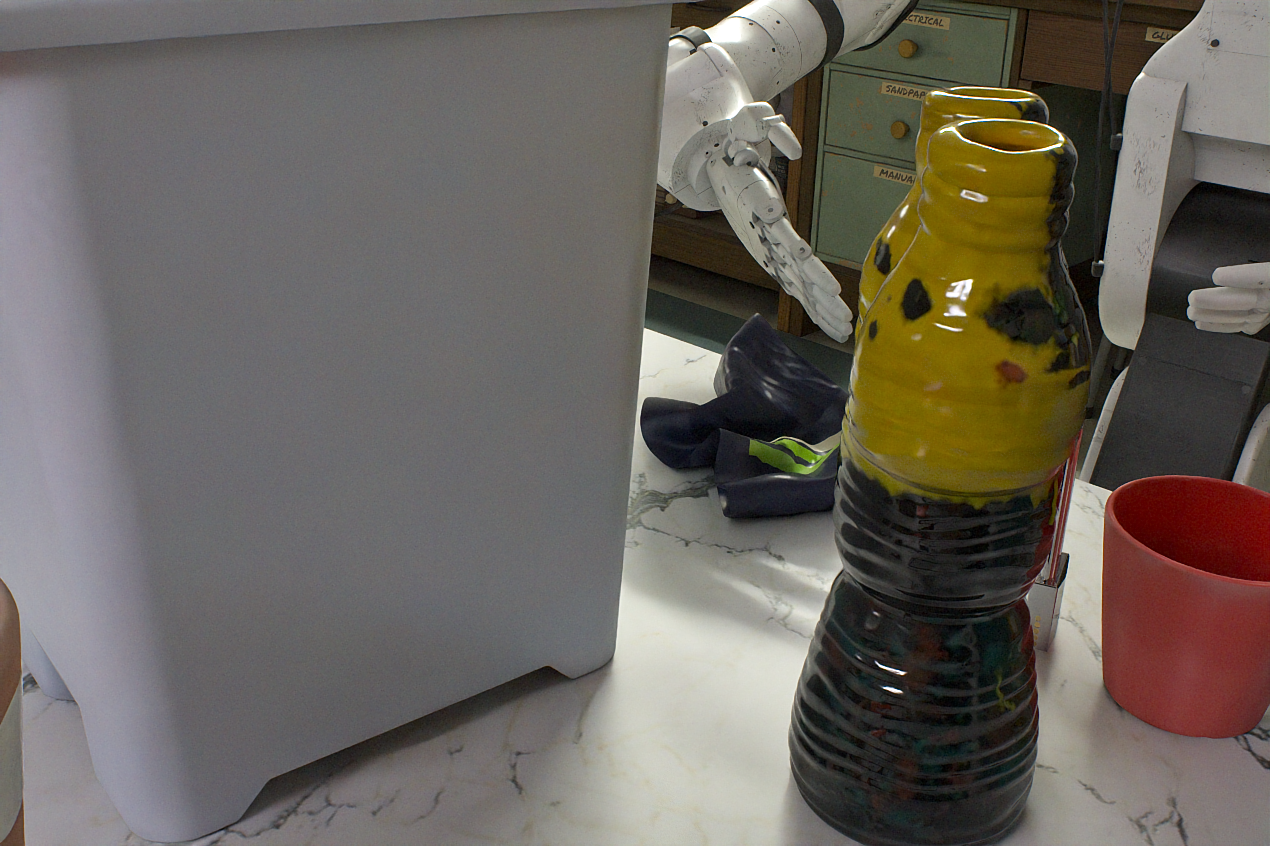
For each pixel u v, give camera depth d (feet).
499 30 1.619
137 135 1.389
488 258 1.735
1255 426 3.416
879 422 1.517
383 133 1.571
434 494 1.823
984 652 1.693
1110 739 2.041
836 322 2.824
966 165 1.389
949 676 1.694
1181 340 3.519
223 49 1.413
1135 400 3.576
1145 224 3.501
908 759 1.724
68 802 1.847
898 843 1.775
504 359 1.814
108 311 1.439
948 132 1.430
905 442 1.497
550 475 1.948
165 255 1.457
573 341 1.881
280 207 1.523
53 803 1.844
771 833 1.831
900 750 1.721
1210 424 3.449
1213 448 3.437
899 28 9.140
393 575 1.830
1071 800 1.907
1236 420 3.410
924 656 1.689
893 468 1.532
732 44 3.592
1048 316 1.436
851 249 9.952
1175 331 3.531
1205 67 3.298
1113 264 3.599
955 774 1.723
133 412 1.501
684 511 2.705
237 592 1.679
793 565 2.514
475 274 1.731
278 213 1.524
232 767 1.775
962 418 1.449
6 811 1.100
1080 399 1.486
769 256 2.989
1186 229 3.497
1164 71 3.374
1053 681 2.181
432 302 1.705
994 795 1.754
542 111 1.703
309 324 1.603
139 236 1.431
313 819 1.832
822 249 10.143
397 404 1.729
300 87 1.484
